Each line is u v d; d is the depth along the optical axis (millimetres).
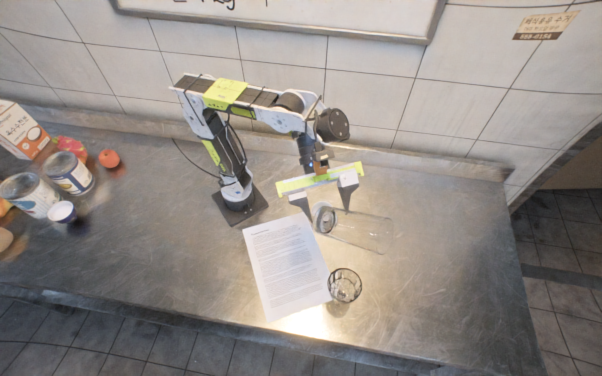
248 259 968
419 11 743
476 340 840
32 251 985
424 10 740
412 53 839
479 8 725
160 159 1189
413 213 1056
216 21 845
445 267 953
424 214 1054
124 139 1245
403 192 1103
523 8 714
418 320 869
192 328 1443
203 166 1170
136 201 1086
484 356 819
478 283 925
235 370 1552
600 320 1689
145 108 1191
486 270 947
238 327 1444
